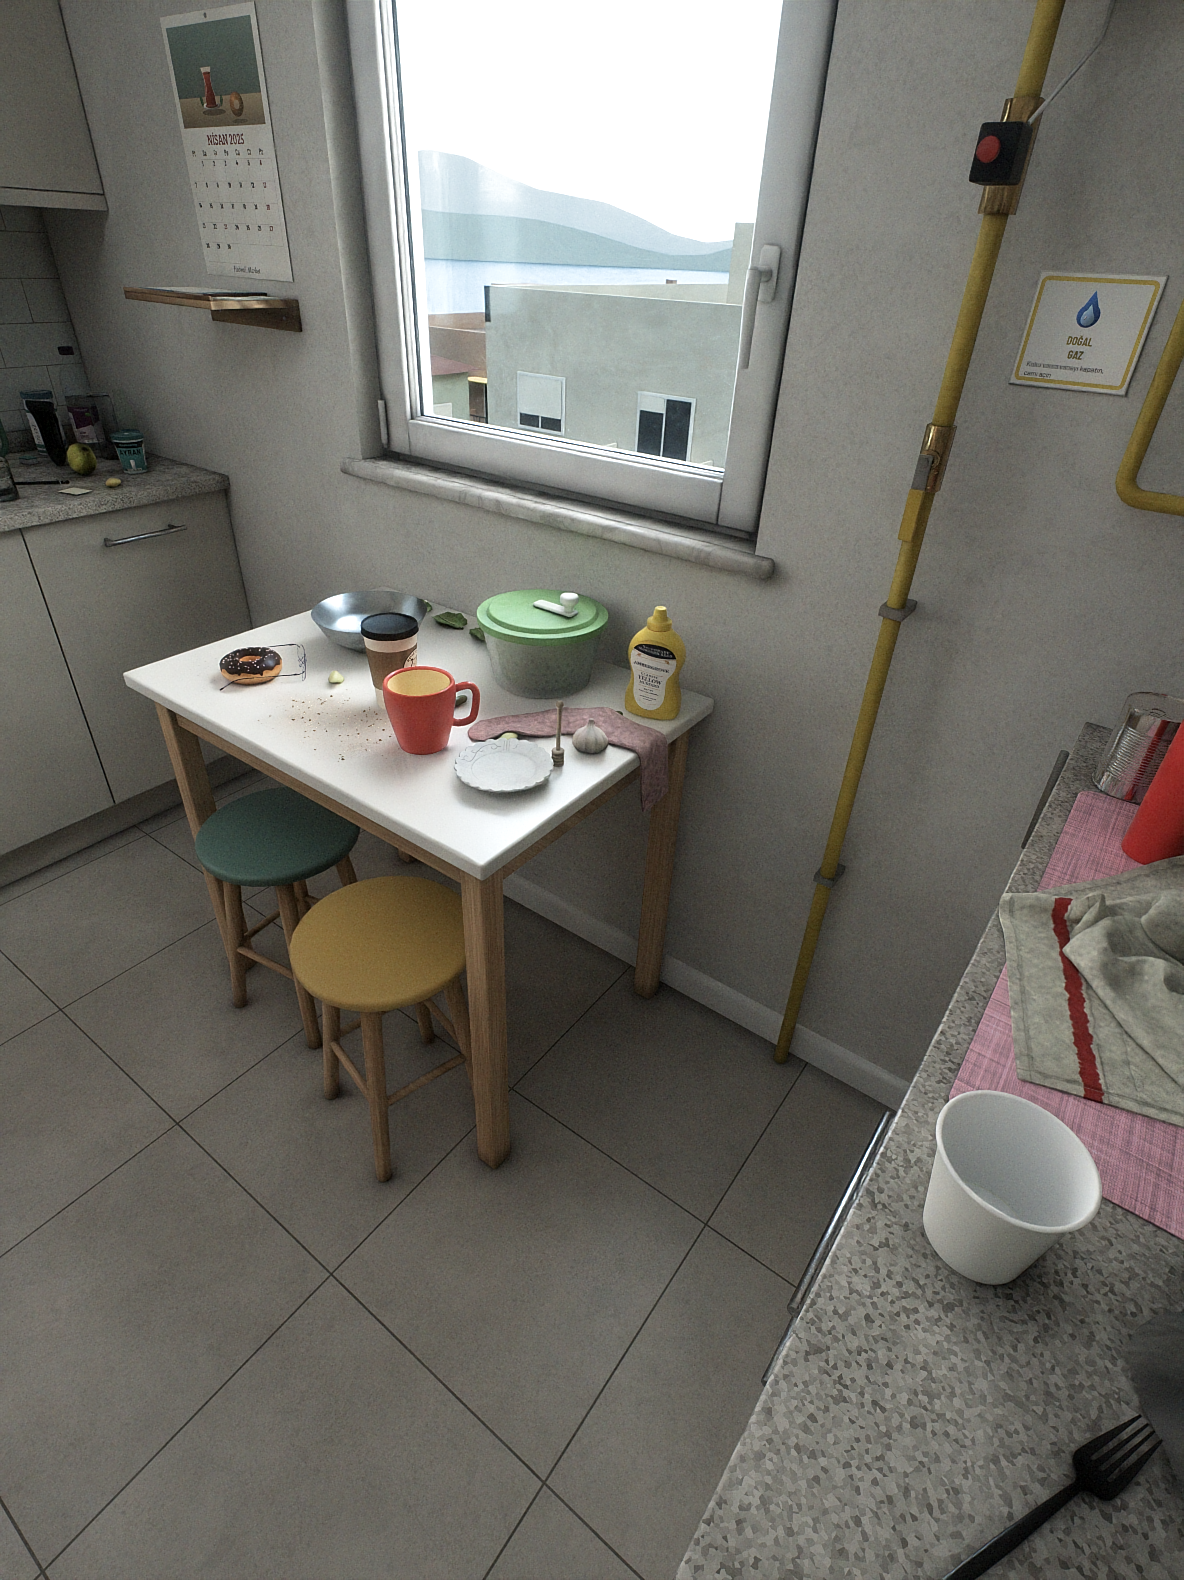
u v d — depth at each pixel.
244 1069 1.666
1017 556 1.100
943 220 0.993
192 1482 1.115
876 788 1.375
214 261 1.786
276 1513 1.092
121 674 2.089
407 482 1.678
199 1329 1.270
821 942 1.590
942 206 0.988
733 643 1.421
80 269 2.103
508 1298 1.323
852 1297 0.494
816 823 1.478
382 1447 1.155
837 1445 0.433
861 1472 0.423
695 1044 1.760
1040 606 1.110
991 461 1.071
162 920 2.016
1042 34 0.833
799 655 1.355
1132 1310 0.494
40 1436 1.152
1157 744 0.921
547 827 1.158
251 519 2.125
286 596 2.180
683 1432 1.182
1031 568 1.096
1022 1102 0.513
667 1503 1.115
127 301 2.042
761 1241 1.415
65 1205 1.423
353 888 1.453
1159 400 0.903
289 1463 1.136
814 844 1.500
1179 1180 0.564
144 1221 1.405
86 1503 1.093
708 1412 1.204
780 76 1.069
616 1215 1.443
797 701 1.394
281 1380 1.218
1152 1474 0.428
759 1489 0.416
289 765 1.251
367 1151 1.527
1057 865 0.855
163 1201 1.435
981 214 0.937
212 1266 1.348
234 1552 1.058
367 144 1.487
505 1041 1.351
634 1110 1.620
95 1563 1.045
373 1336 1.271
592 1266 1.369
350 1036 1.744
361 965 1.299
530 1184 1.485
